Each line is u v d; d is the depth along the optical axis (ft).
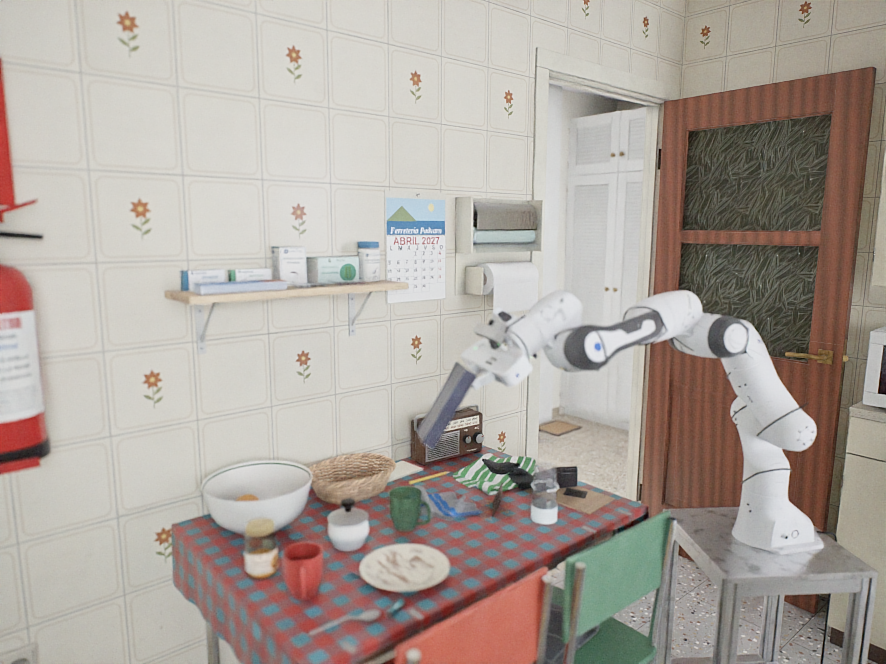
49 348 4.489
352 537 4.705
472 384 4.269
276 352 5.634
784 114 7.778
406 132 6.241
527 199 7.478
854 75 7.154
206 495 4.789
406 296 6.468
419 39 6.201
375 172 6.067
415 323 6.618
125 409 4.871
